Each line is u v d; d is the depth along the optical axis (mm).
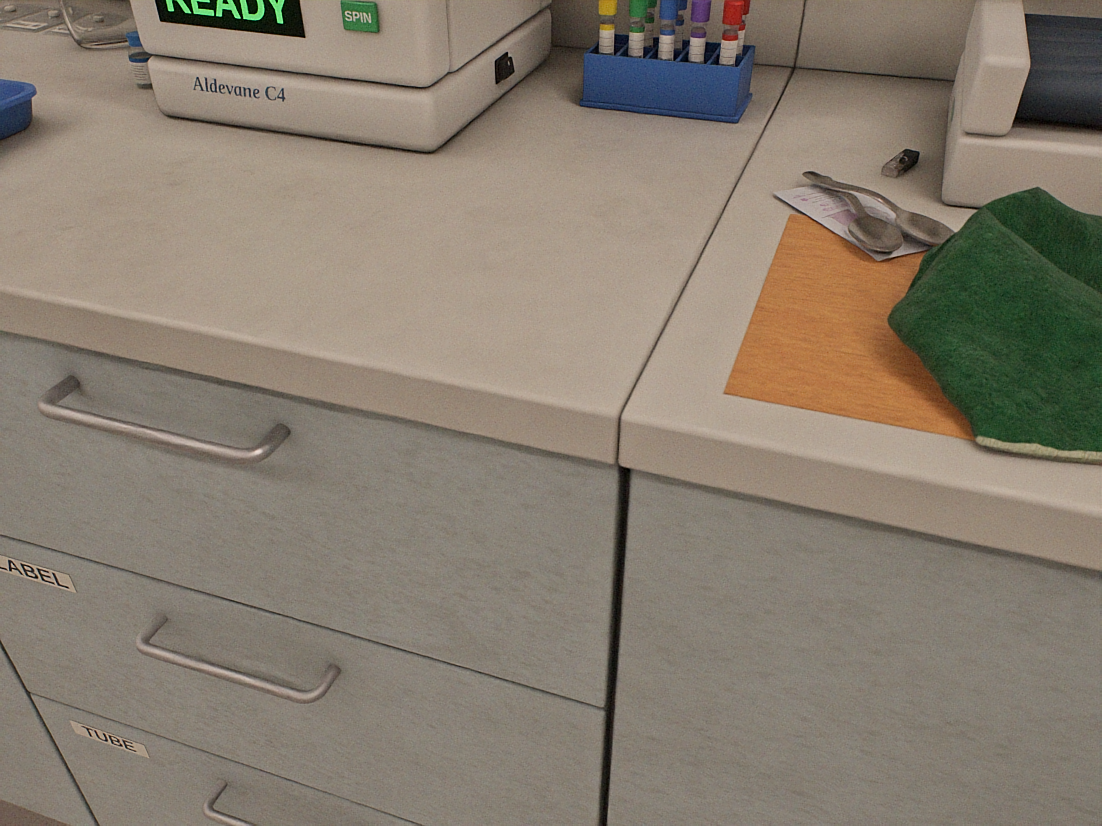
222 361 544
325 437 582
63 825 1263
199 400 602
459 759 750
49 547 774
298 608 703
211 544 693
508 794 755
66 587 802
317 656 733
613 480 521
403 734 757
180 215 654
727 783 647
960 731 542
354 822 879
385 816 851
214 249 613
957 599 487
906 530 473
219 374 551
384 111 730
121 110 824
